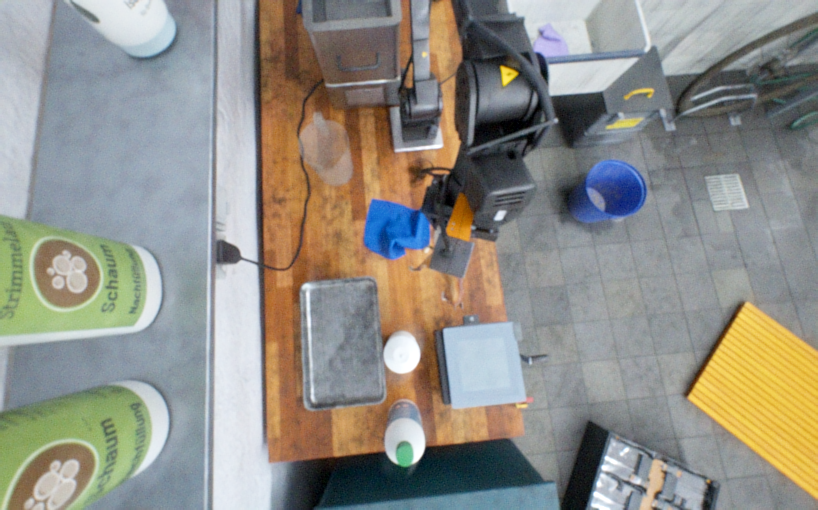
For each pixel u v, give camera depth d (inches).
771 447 57.89
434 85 26.36
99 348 10.89
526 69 10.41
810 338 62.93
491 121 11.99
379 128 34.86
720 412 58.93
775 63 56.98
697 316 63.51
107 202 11.85
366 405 29.68
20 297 6.97
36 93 13.82
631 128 63.23
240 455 26.09
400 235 31.40
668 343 62.54
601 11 52.24
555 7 51.90
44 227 8.08
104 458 8.06
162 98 12.65
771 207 67.78
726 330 62.19
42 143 12.26
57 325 7.87
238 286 29.89
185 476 10.19
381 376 30.00
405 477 29.21
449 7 37.79
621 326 63.07
